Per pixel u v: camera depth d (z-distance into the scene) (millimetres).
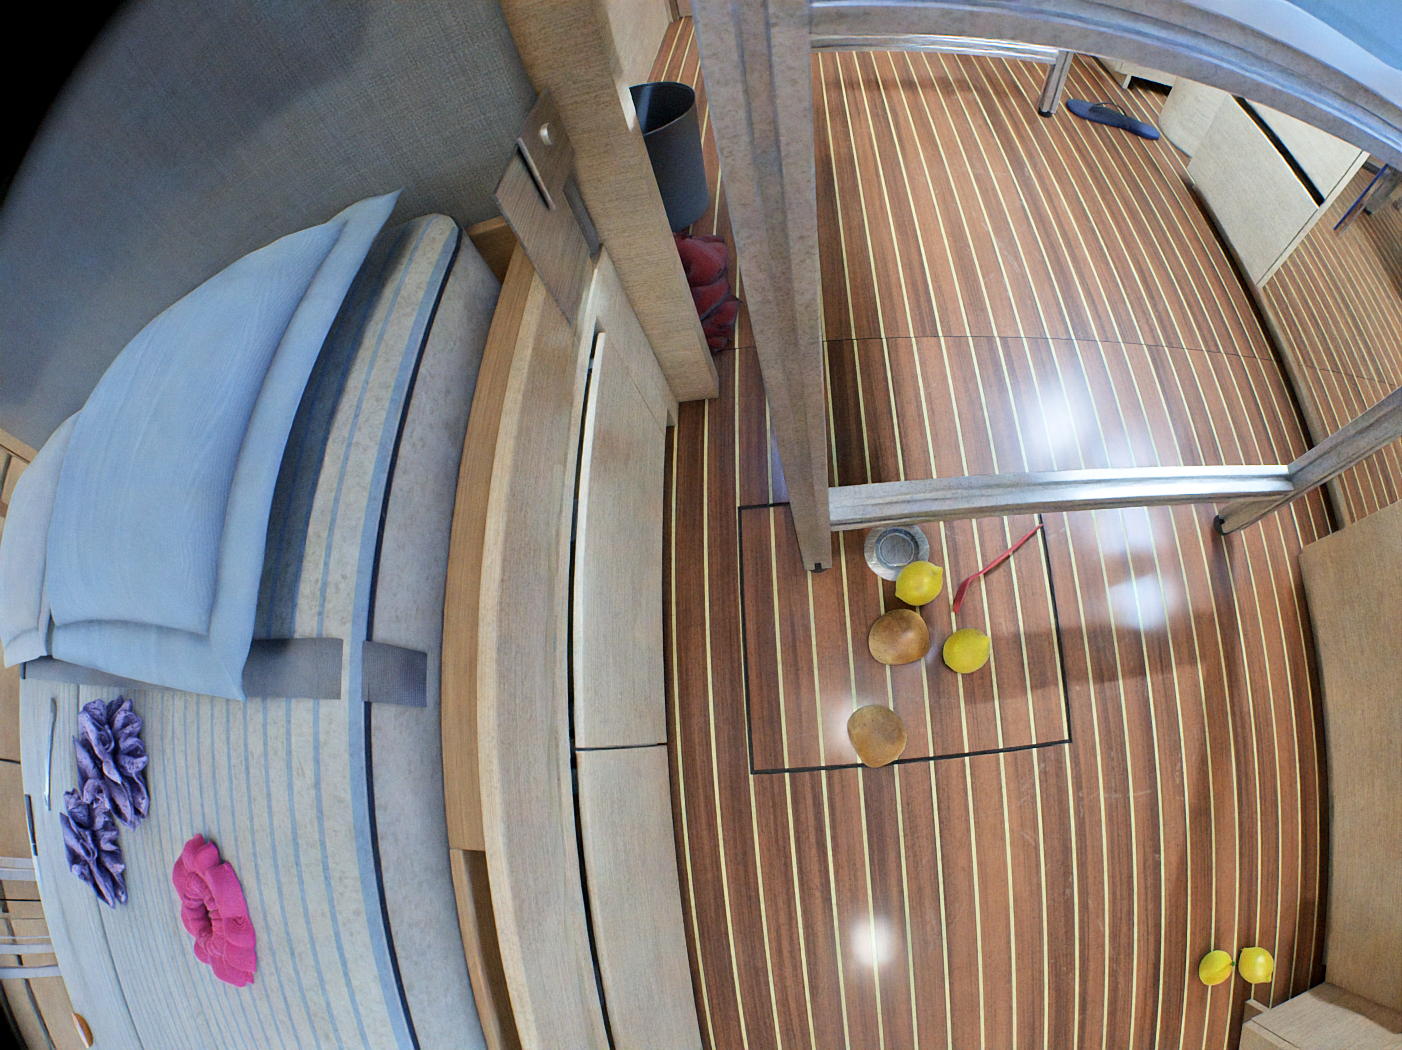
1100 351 962
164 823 222
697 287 902
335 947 223
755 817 783
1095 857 771
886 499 664
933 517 677
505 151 369
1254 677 831
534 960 324
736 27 134
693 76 1185
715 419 917
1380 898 567
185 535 192
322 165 287
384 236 347
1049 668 834
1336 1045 462
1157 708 821
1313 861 756
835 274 990
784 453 477
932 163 1078
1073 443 917
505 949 307
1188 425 933
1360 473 770
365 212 280
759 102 176
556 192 399
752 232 240
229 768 239
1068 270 1008
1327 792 784
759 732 810
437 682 353
